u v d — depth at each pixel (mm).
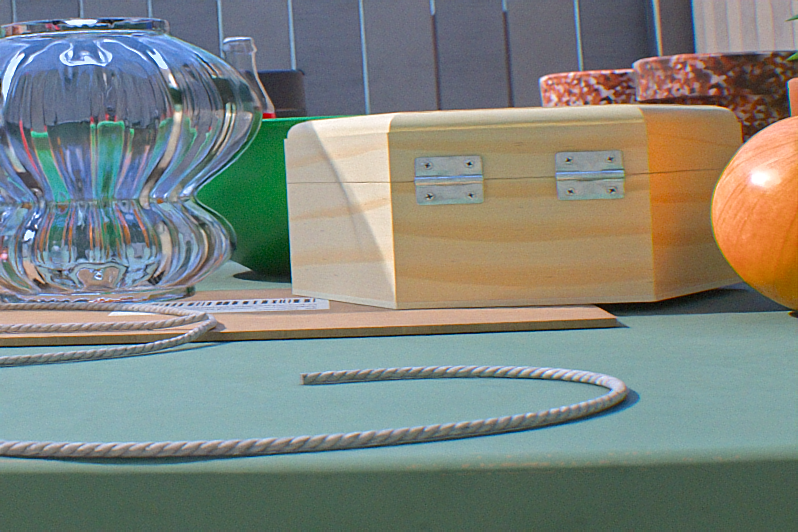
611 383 358
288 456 302
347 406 360
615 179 533
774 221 471
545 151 538
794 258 468
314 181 606
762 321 484
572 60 3211
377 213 560
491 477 291
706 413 321
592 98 1302
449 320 507
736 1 2479
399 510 294
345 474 296
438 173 545
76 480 307
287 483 298
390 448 304
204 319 515
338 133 587
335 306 574
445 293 547
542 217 539
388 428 327
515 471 290
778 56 1072
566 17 3210
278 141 713
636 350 432
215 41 3360
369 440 306
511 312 523
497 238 543
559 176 534
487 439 308
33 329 522
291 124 706
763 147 488
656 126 536
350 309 560
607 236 535
